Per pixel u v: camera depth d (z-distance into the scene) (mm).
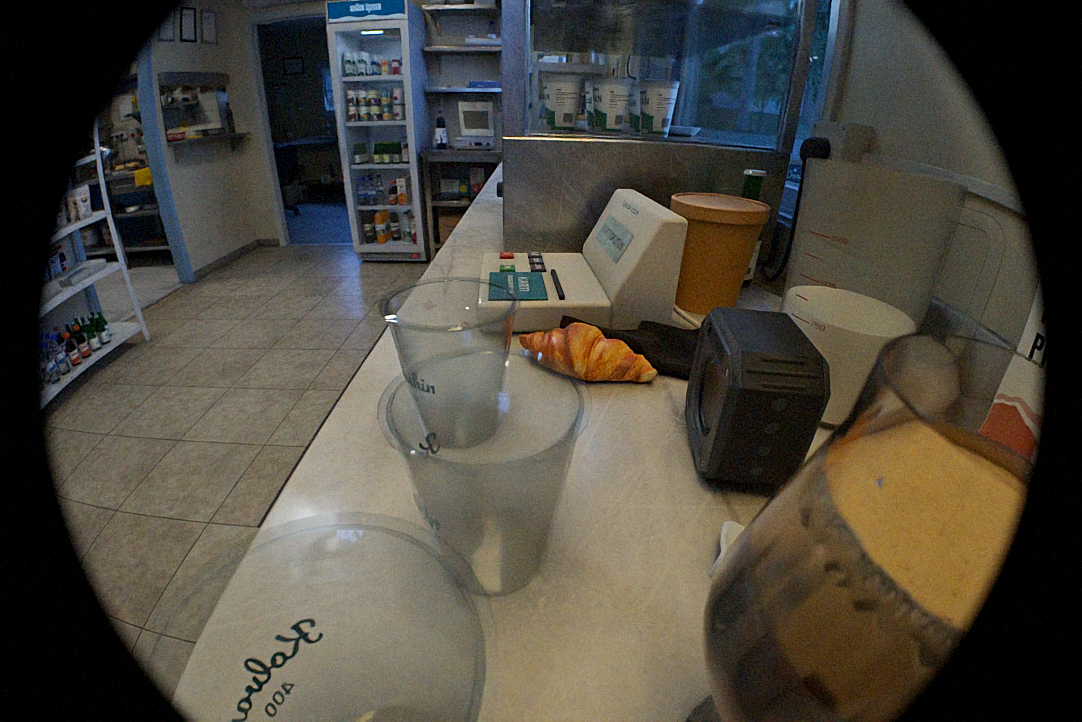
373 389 387
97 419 1724
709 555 246
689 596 223
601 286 521
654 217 453
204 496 1411
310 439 1709
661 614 215
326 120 6514
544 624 210
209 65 3171
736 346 257
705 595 224
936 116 405
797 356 248
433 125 3729
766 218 496
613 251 518
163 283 3278
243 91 3505
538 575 234
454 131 3759
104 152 3203
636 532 260
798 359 247
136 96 3401
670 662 193
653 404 378
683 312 514
